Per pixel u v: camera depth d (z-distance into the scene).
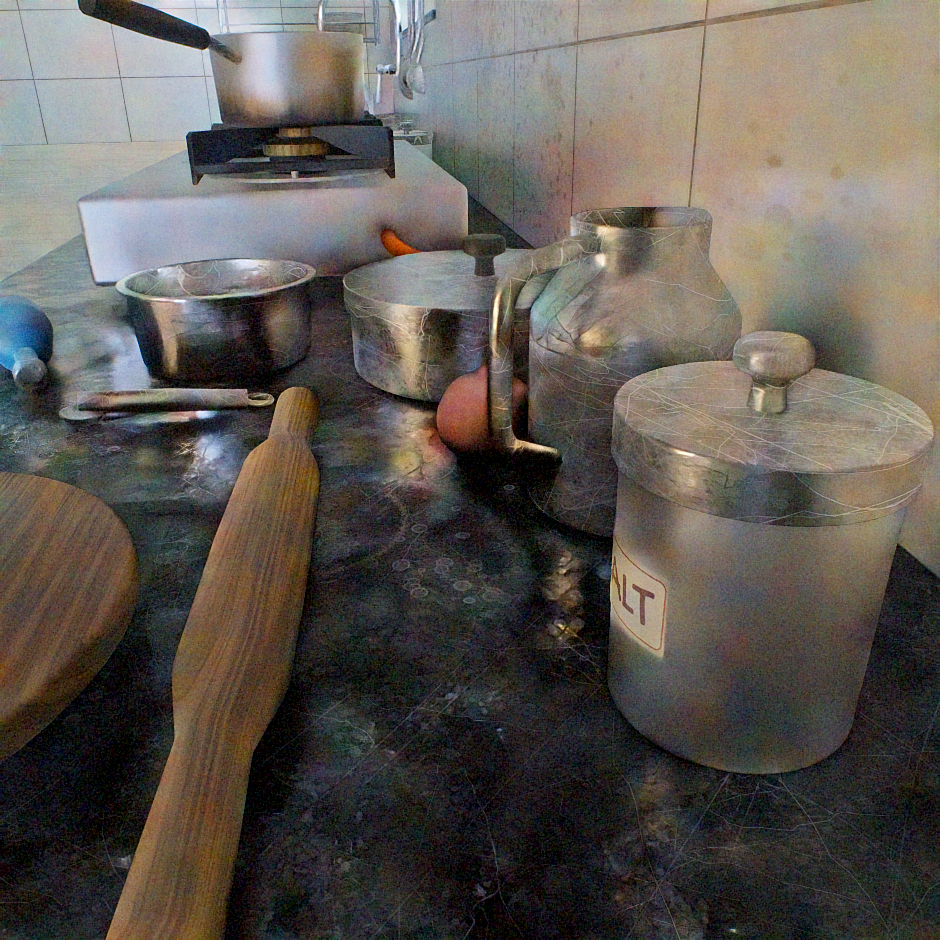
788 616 0.223
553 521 0.395
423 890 0.216
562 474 0.374
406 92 1.719
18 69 2.973
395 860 0.224
